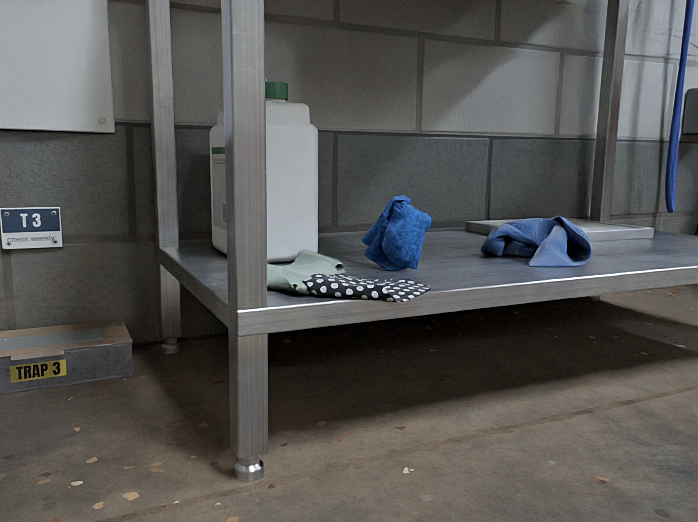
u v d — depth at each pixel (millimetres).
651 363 1126
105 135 1100
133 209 1140
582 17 1540
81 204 1100
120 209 1130
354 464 738
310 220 953
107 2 1071
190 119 1160
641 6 1620
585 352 1183
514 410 903
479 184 1479
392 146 1359
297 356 1132
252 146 638
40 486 686
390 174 1367
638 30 1628
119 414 873
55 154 1070
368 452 768
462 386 995
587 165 1622
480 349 1190
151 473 713
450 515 637
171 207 1099
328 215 1315
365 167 1337
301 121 931
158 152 1076
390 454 764
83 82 1063
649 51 1657
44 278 1091
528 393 970
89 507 646
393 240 879
